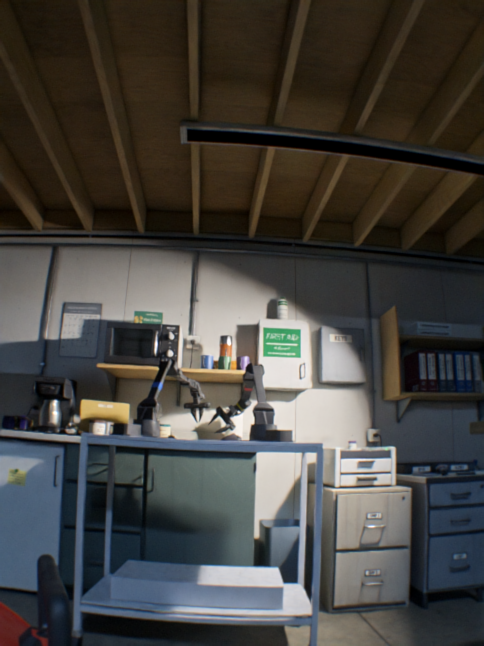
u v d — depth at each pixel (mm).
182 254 3250
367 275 3269
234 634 1867
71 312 3088
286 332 2999
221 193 3028
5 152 2447
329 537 2284
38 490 2259
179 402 2976
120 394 2977
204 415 2977
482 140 2173
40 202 3115
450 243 3277
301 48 1774
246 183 2895
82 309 3098
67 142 2456
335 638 1809
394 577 2178
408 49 1714
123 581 1719
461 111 2047
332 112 2174
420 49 1705
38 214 3101
